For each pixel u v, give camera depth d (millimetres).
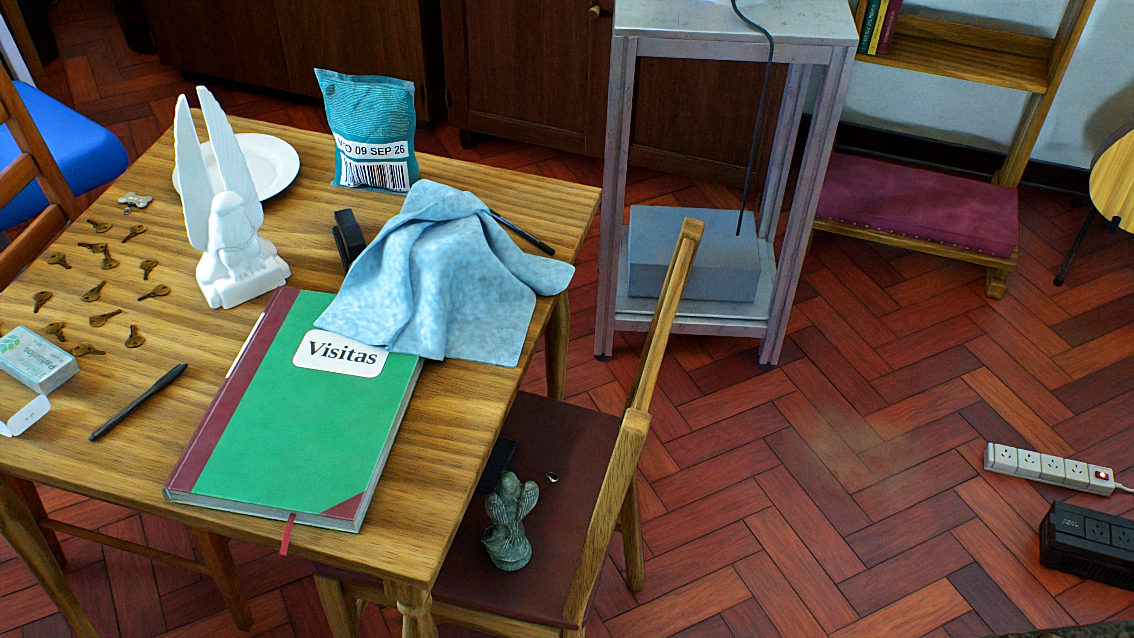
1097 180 2413
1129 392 2278
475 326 1331
